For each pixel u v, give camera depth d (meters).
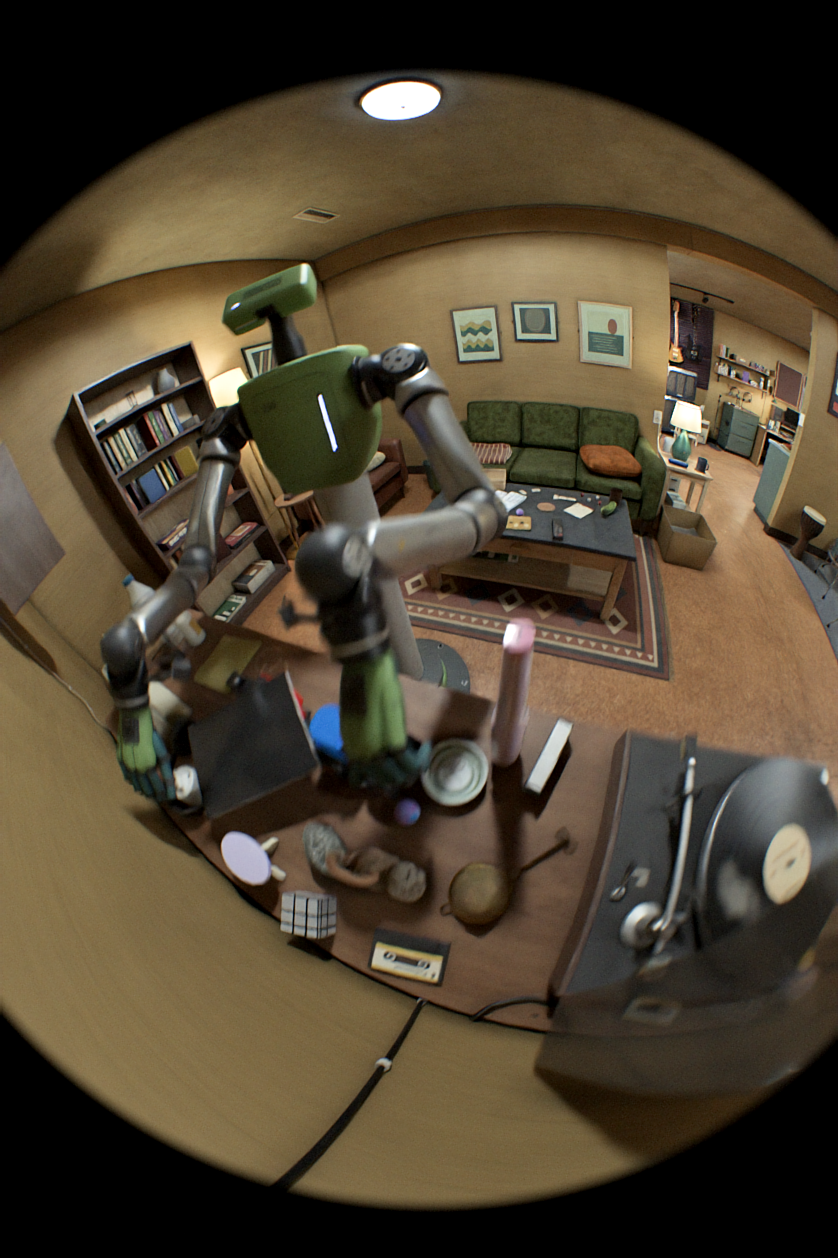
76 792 0.232
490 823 0.396
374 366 0.456
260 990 0.152
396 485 2.580
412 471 3.222
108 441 0.873
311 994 0.185
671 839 0.266
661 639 1.438
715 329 2.132
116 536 1.216
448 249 1.264
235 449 0.584
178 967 0.116
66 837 0.144
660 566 1.796
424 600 1.876
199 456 0.531
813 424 0.921
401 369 0.454
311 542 0.247
